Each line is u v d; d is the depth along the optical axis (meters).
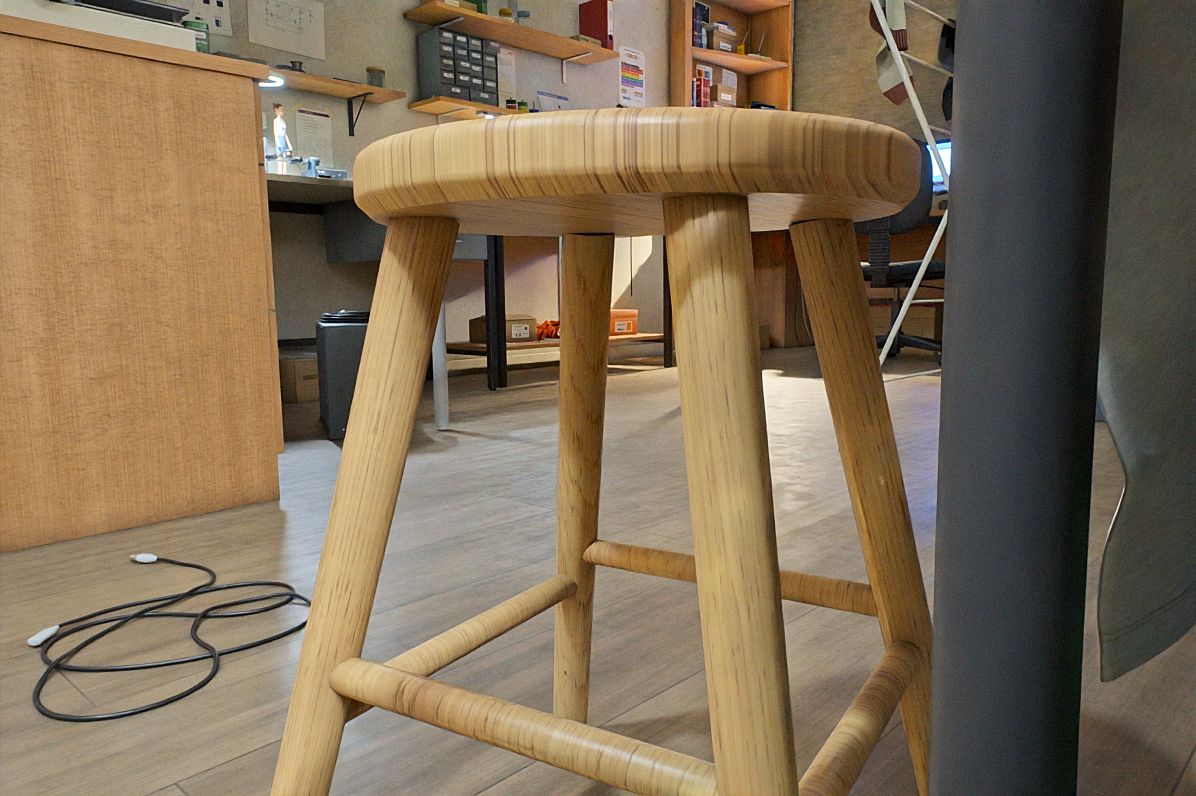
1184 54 0.311
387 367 0.431
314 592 0.448
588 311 0.578
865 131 0.353
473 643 0.555
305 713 0.446
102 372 1.377
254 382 1.555
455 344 3.593
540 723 0.381
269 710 0.795
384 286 0.431
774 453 1.973
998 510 0.128
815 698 0.801
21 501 1.313
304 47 3.271
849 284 0.485
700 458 0.338
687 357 0.343
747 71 5.238
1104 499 1.520
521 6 4.015
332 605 0.441
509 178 0.335
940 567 0.139
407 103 3.613
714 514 0.332
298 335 3.339
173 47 1.414
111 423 1.392
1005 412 0.126
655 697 0.806
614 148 0.322
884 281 4.010
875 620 0.984
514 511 1.488
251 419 1.556
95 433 1.377
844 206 0.405
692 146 0.323
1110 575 0.327
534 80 4.105
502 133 0.332
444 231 0.432
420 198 0.366
